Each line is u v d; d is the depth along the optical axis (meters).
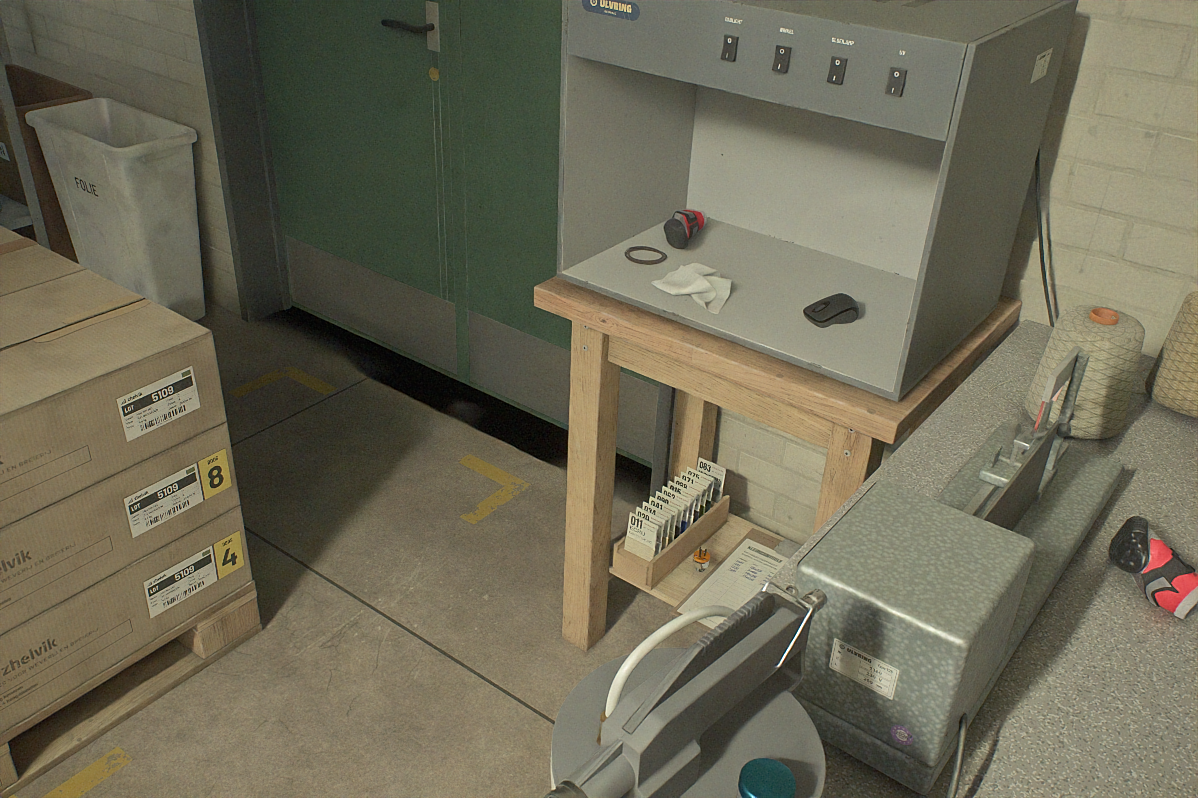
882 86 1.444
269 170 3.437
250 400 3.185
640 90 1.940
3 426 1.732
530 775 2.074
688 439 2.471
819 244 2.062
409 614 2.438
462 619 2.431
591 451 2.091
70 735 2.088
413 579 2.539
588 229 1.959
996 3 1.583
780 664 0.754
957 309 1.709
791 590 1.201
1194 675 1.118
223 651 2.301
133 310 2.037
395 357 3.441
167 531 2.070
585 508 2.169
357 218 3.298
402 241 3.213
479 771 2.077
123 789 2.014
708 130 2.112
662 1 1.595
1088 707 1.073
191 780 2.036
